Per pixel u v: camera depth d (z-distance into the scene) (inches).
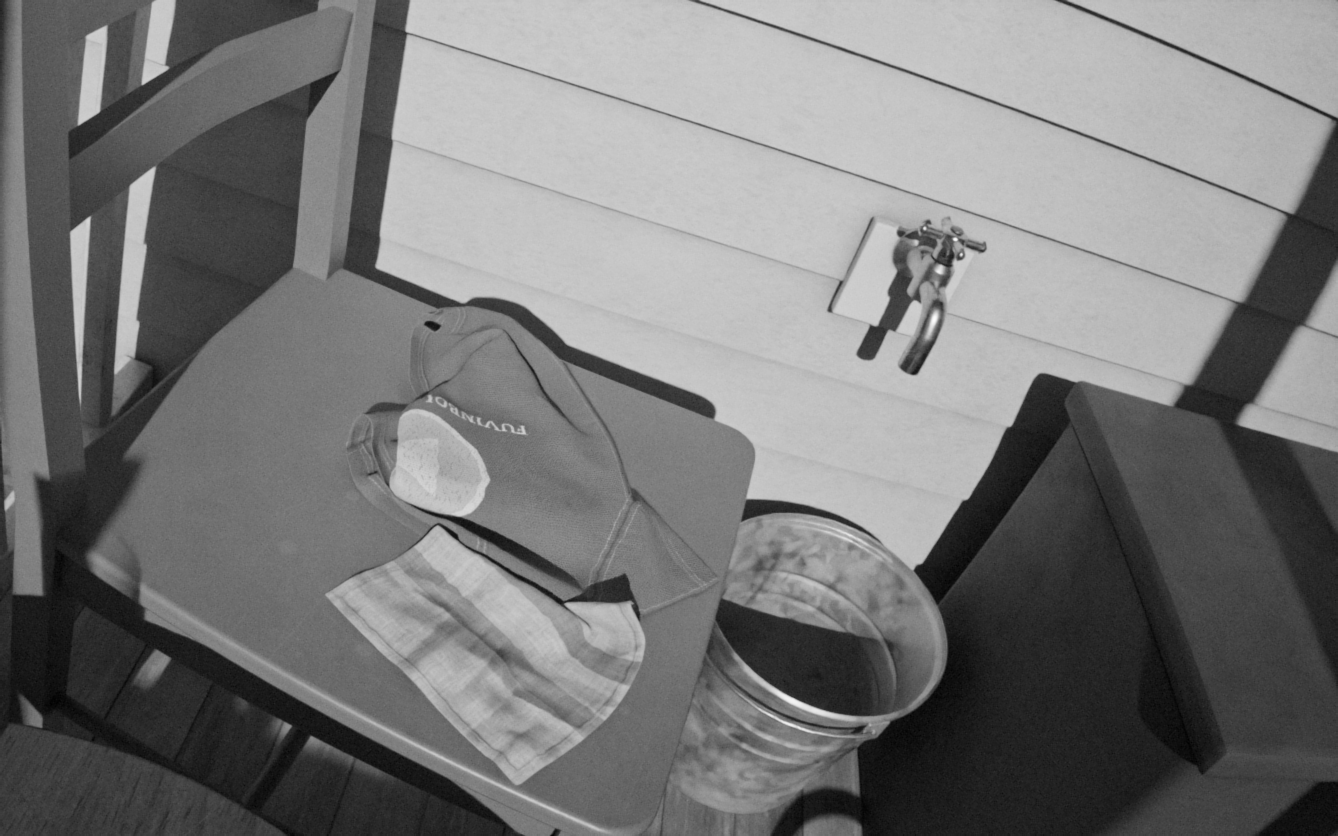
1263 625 24.09
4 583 35.74
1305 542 28.27
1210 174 34.68
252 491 26.57
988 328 39.44
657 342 42.54
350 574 24.87
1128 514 29.09
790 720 33.16
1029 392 39.93
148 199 44.71
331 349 32.90
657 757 21.59
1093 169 35.98
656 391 43.22
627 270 41.35
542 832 21.36
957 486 42.25
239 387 30.14
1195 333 37.41
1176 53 33.71
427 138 40.69
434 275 43.35
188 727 36.09
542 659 23.62
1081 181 36.20
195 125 26.71
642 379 43.16
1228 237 35.61
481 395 31.99
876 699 38.23
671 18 37.29
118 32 35.51
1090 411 34.10
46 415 21.93
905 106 36.68
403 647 22.97
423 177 41.66
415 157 41.47
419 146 40.84
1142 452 31.92
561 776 20.67
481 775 20.36
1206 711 21.08
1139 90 34.39
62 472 23.03
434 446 28.22
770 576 42.70
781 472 43.91
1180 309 37.26
